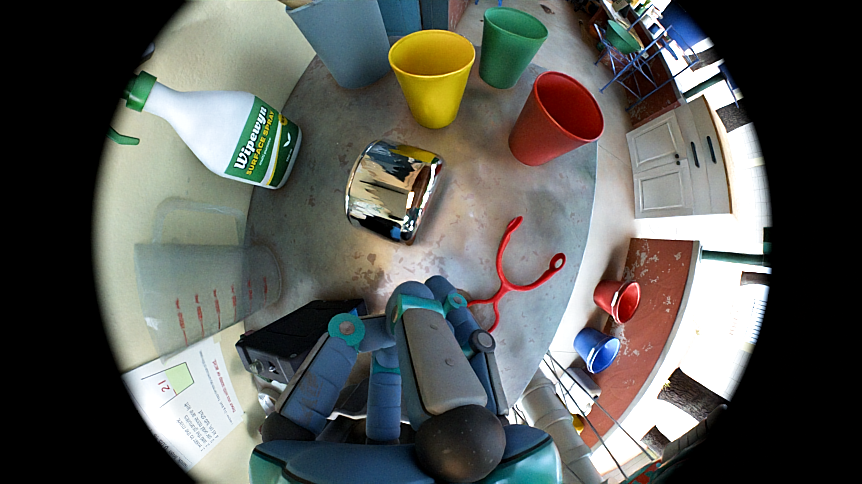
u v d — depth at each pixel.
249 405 0.200
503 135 0.198
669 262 0.541
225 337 0.182
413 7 0.617
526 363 0.203
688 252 0.411
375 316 0.071
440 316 0.052
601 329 0.941
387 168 0.116
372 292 0.210
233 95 0.087
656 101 0.542
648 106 0.640
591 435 0.511
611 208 0.920
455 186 0.203
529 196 0.199
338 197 0.210
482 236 0.203
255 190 0.218
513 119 0.197
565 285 0.198
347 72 0.170
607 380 0.684
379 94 0.204
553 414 0.321
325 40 0.111
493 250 0.202
